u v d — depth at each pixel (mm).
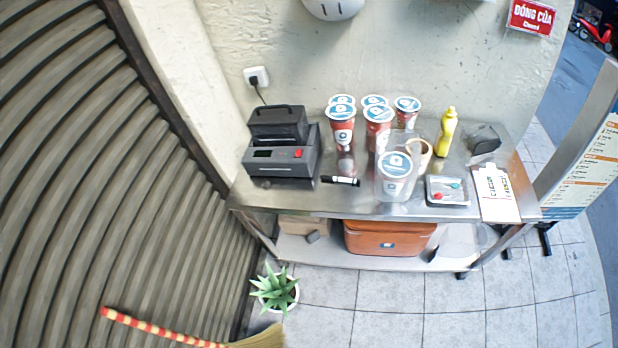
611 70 294
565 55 2742
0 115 199
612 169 500
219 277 1095
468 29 584
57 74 319
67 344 310
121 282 535
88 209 450
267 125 763
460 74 728
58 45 297
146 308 615
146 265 645
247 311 1278
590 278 794
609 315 558
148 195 684
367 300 1209
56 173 361
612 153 450
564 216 852
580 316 692
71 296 361
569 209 796
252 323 1223
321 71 864
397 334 1053
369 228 920
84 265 420
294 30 741
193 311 866
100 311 449
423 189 708
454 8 544
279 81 933
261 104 1048
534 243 1120
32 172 297
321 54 804
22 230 261
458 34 611
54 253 343
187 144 820
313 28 724
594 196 662
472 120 873
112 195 537
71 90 375
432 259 1035
